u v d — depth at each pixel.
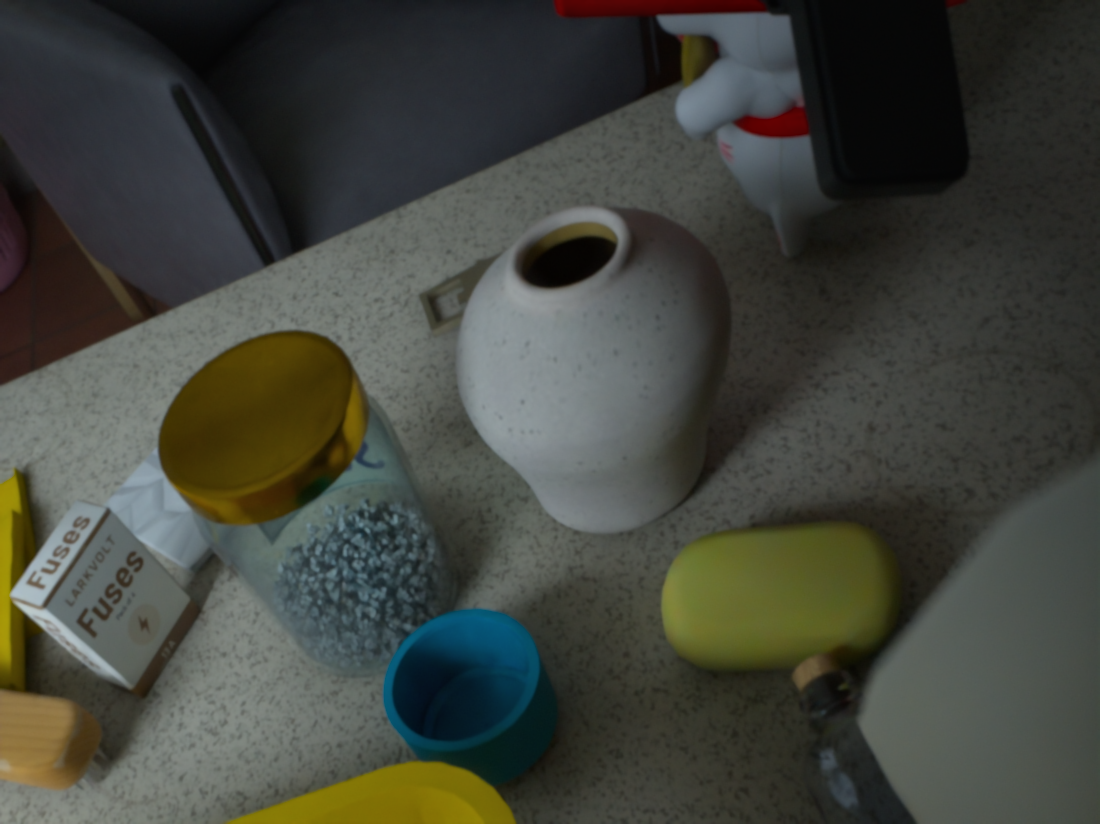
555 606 0.407
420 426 0.471
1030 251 0.409
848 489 0.389
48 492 0.533
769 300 0.439
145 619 0.438
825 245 0.442
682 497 0.401
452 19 1.358
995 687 0.072
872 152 0.196
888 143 0.197
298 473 0.323
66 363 0.576
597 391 0.333
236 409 0.343
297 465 0.323
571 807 0.369
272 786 0.413
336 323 0.519
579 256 0.385
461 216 0.524
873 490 0.385
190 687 0.448
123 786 0.436
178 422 0.350
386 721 0.409
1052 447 0.370
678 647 0.365
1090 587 0.065
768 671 0.368
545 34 1.344
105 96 1.148
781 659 0.352
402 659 0.370
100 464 0.530
